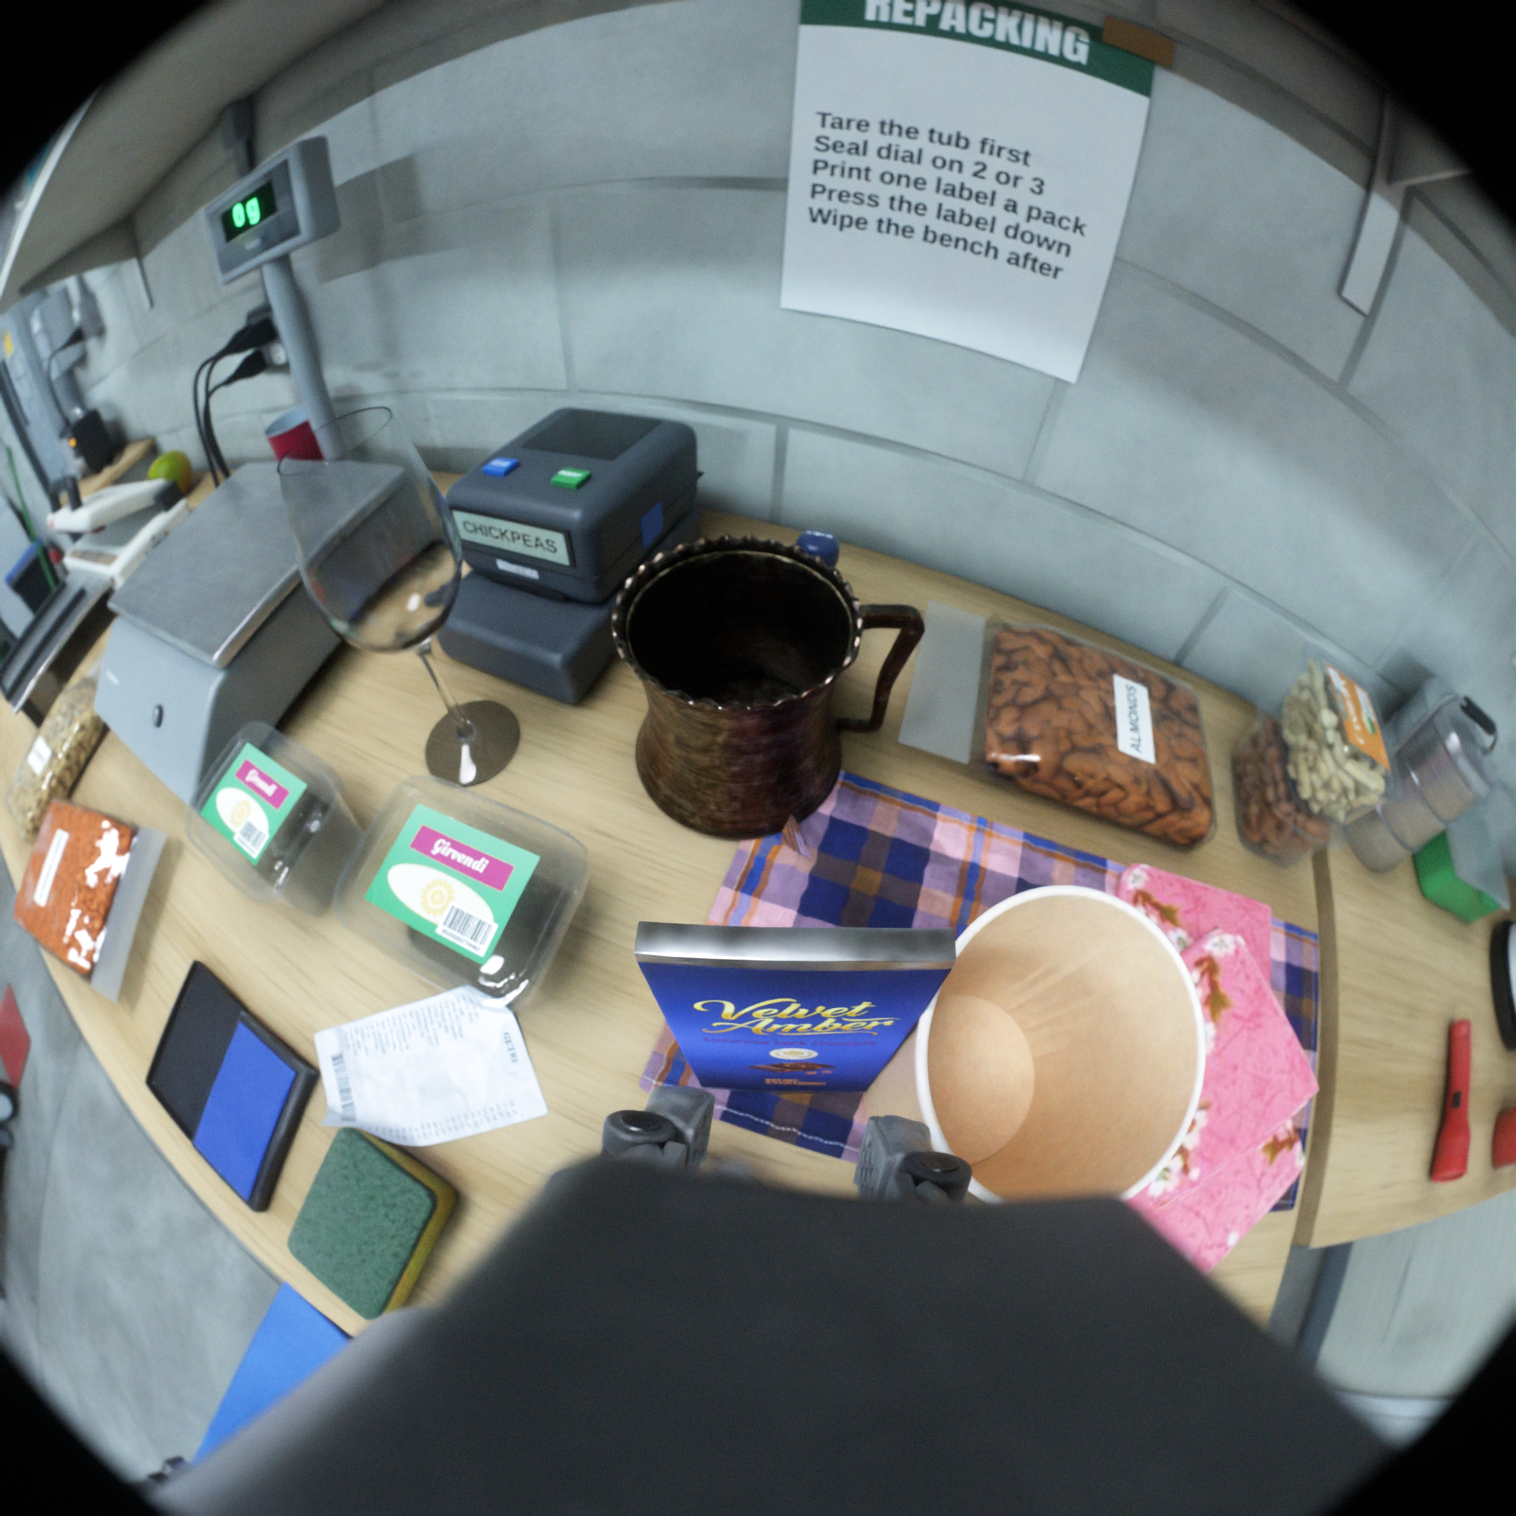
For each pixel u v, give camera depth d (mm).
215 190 225
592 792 360
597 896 325
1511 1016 203
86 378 495
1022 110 161
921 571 484
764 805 331
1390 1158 196
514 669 376
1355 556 278
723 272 332
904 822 355
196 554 348
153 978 260
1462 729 226
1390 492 220
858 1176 106
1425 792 262
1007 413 355
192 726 295
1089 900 193
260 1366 147
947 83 162
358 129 212
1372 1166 198
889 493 452
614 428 368
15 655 368
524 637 359
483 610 372
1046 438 357
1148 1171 137
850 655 265
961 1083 265
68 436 492
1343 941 305
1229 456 291
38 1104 645
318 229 224
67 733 319
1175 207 171
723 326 371
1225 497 317
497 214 308
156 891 294
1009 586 478
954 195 232
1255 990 223
